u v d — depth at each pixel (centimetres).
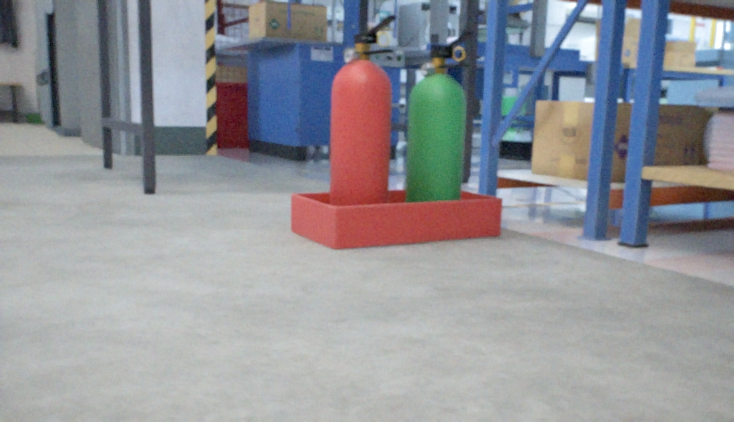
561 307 105.5
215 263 128.5
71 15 521.4
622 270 131.1
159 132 374.5
